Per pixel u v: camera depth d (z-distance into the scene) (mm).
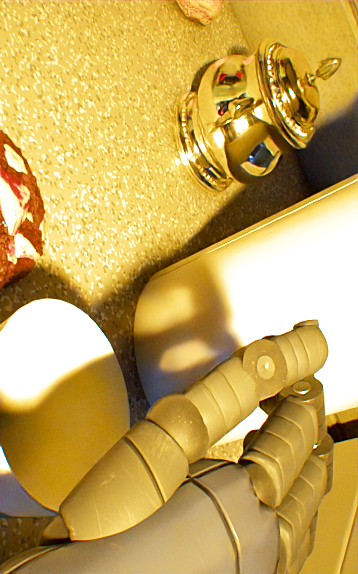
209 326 443
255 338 423
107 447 325
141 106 565
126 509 203
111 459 214
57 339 330
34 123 462
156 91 589
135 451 213
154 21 615
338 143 759
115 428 327
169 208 560
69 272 452
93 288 466
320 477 257
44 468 341
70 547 198
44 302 302
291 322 408
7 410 360
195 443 221
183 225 569
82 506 205
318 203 425
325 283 395
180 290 469
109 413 331
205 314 446
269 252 427
